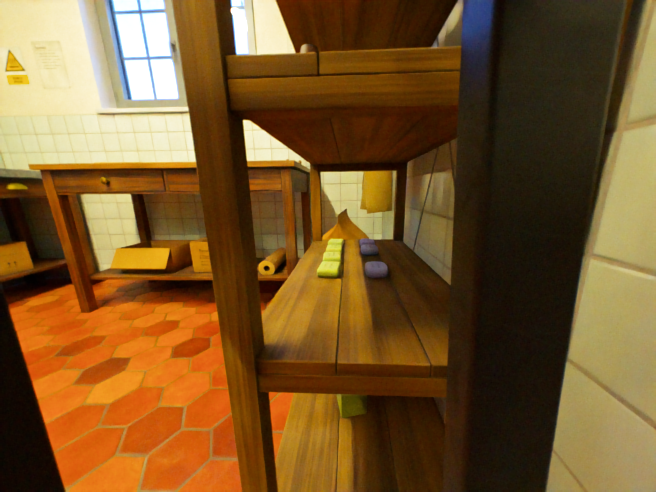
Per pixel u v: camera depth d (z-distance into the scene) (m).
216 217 0.276
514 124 0.107
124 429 0.761
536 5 0.097
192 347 1.153
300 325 0.412
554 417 0.142
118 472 0.643
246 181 0.297
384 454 0.546
